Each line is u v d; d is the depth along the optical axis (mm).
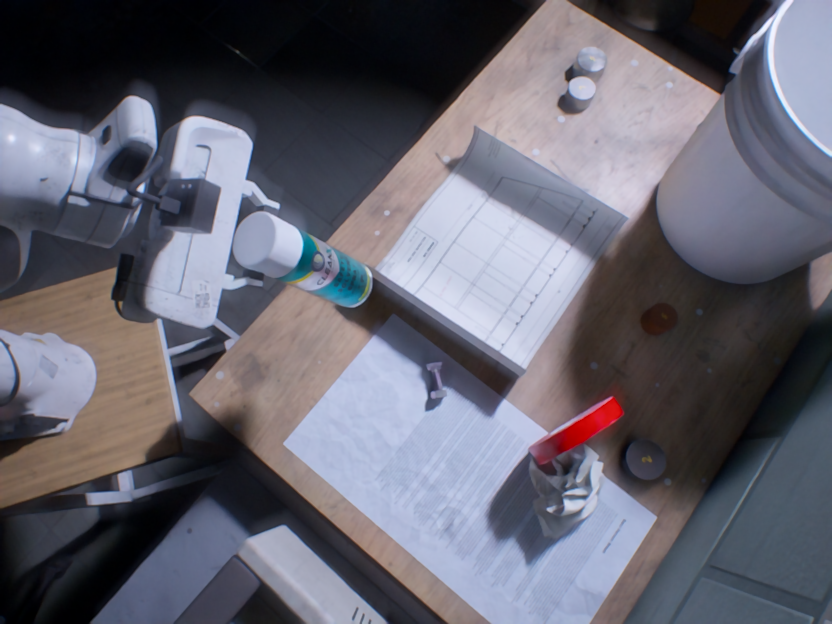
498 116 1028
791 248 781
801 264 856
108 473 967
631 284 939
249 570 686
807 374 826
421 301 854
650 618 754
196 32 2047
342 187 1873
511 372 897
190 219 449
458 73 1999
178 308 520
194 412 1667
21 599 1526
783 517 652
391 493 845
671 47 2033
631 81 1050
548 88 1045
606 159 1004
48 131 439
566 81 1050
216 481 936
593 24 1086
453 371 897
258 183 1877
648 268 947
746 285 939
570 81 1050
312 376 895
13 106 1958
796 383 837
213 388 889
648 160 1004
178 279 522
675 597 736
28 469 968
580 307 927
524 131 1020
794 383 843
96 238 472
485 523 834
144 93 1974
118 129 444
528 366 900
